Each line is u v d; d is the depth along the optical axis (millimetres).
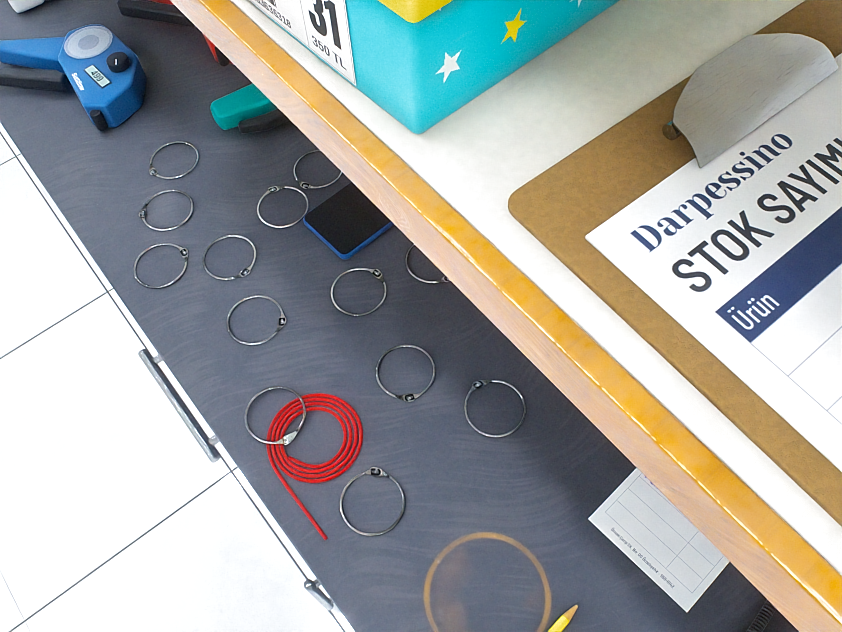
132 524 1522
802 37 306
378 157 294
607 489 627
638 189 279
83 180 818
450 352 697
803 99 298
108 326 1765
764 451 227
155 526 1520
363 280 740
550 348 255
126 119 864
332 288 734
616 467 636
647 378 243
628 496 623
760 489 223
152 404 1659
